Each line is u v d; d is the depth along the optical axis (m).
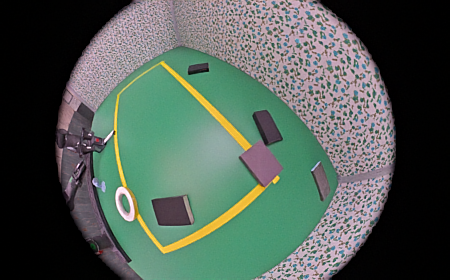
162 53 0.532
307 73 0.173
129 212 0.173
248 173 0.236
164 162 0.238
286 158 0.250
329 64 0.097
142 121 0.282
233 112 0.294
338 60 0.066
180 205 0.183
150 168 0.230
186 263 0.133
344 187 0.169
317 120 0.237
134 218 0.160
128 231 0.141
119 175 0.211
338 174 0.221
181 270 0.115
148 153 0.244
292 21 0.075
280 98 0.326
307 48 0.116
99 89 0.269
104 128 0.274
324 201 0.198
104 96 0.359
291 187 0.223
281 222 0.190
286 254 0.142
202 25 0.268
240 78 0.357
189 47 0.519
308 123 0.279
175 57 0.460
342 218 0.093
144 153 0.244
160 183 0.219
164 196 0.208
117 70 0.323
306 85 0.203
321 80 0.149
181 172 0.232
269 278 0.082
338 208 0.137
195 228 0.185
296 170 0.239
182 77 0.360
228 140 0.264
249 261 0.145
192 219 0.185
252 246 0.167
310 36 0.079
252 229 0.187
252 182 0.229
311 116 0.252
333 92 0.137
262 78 0.328
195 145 0.257
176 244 0.159
